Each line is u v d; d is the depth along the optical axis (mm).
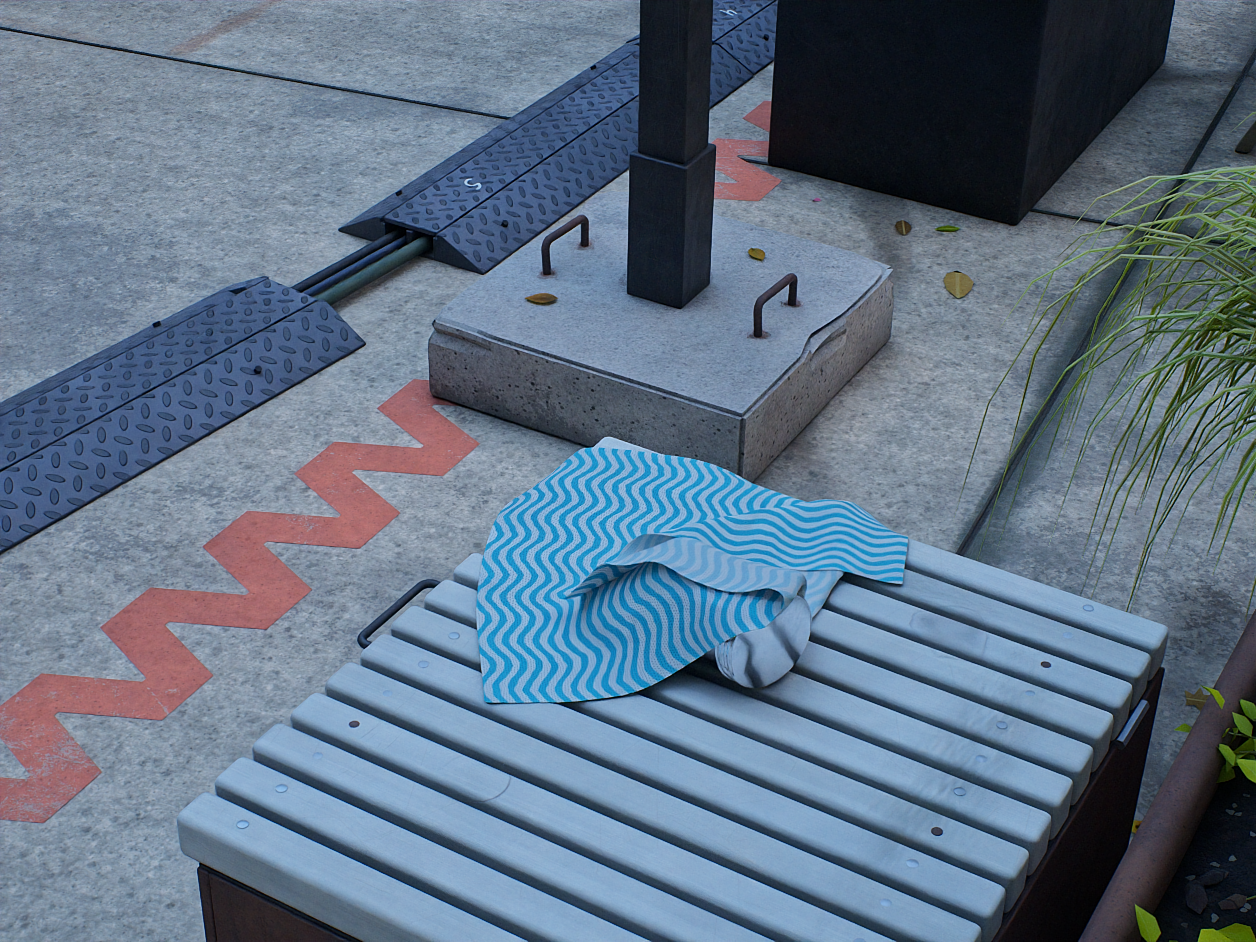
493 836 1516
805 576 1780
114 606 2421
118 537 2535
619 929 1444
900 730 1623
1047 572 2512
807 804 1567
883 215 3304
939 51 3197
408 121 3568
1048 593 1777
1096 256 3200
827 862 1502
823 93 3333
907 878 1491
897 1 3191
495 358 2724
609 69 3654
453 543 2538
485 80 3722
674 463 1926
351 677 1664
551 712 1633
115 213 3257
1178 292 3108
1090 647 1715
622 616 1676
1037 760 1607
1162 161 3490
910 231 3259
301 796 1549
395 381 2853
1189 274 3157
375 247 3139
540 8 4017
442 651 1705
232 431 2739
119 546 2520
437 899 1466
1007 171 3239
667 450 2649
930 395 2849
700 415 2593
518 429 2757
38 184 3336
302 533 2548
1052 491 2658
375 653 1691
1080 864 1697
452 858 1498
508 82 3716
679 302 2776
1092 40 3355
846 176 3387
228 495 2615
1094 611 1757
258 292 2957
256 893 1524
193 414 2734
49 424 2657
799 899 1488
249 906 1534
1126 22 3513
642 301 2799
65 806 2140
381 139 3505
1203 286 3125
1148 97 3713
